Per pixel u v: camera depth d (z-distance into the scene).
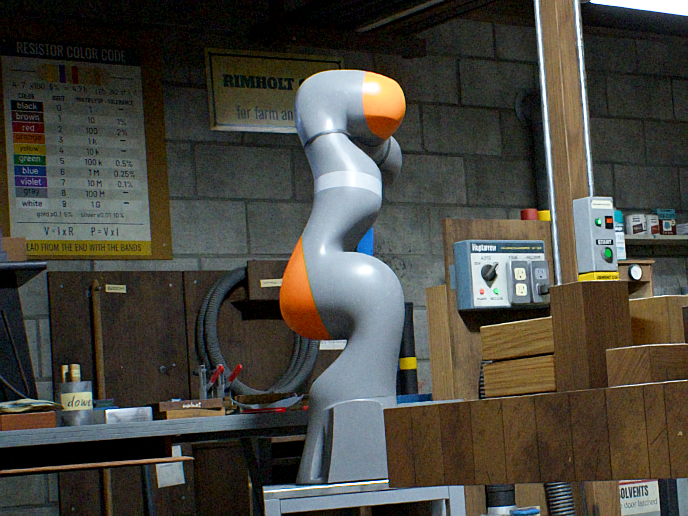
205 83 6.072
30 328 5.538
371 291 3.256
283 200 6.236
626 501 6.228
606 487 4.295
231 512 5.668
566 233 4.342
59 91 5.689
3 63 5.570
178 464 5.809
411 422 1.475
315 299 3.259
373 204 3.370
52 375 5.564
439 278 6.662
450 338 4.153
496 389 1.503
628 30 7.517
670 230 7.393
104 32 5.823
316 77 3.446
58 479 5.533
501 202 6.915
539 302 4.225
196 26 6.073
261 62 6.231
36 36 5.658
